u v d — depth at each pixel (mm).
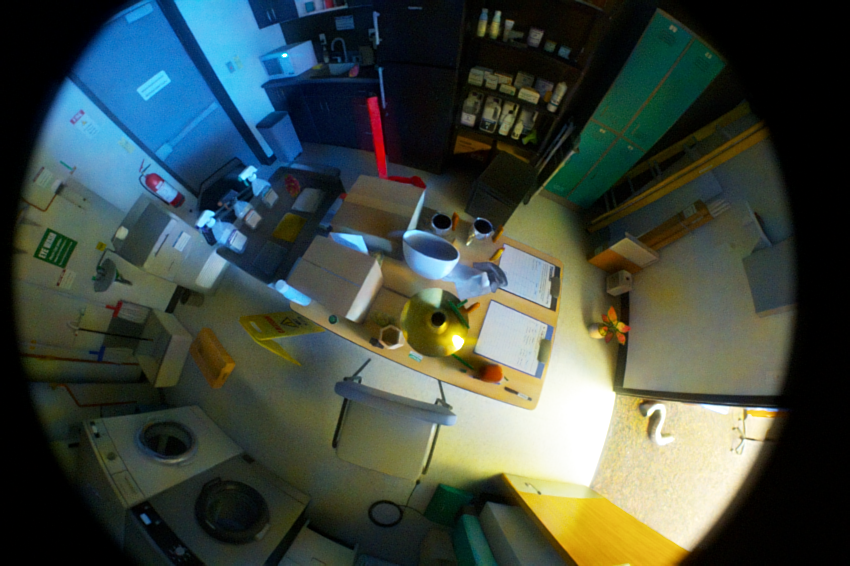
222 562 305
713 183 585
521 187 1414
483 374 627
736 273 441
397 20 767
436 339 635
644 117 739
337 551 747
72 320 536
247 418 1226
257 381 1338
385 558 827
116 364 910
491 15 853
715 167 560
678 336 792
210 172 1611
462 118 1521
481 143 1692
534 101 1121
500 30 883
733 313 431
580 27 648
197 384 1296
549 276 796
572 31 701
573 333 1412
